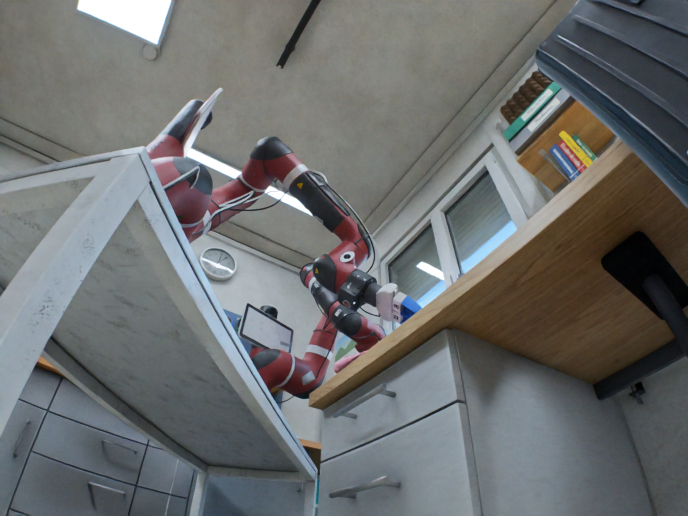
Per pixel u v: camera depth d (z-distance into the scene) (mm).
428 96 2097
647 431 741
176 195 657
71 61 1866
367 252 1050
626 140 323
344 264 963
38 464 949
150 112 2161
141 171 345
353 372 729
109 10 1650
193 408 812
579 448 592
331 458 732
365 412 689
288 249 3012
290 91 2093
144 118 2189
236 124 2245
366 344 1171
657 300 402
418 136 2291
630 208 413
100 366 688
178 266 422
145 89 2047
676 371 737
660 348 667
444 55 1914
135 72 1963
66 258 242
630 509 564
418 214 2289
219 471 1216
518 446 506
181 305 463
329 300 1232
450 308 563
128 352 633
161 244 386
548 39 464
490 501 412
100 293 506
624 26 336
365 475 602
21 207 345
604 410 742
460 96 2085
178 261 423
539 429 560
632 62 315
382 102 2136
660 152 273
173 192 647
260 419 747
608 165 383
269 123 2243
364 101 2134
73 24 1704
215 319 520
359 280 922
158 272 418
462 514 401
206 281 494
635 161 364
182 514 1129
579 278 510
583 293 535
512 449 494
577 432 621
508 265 493
